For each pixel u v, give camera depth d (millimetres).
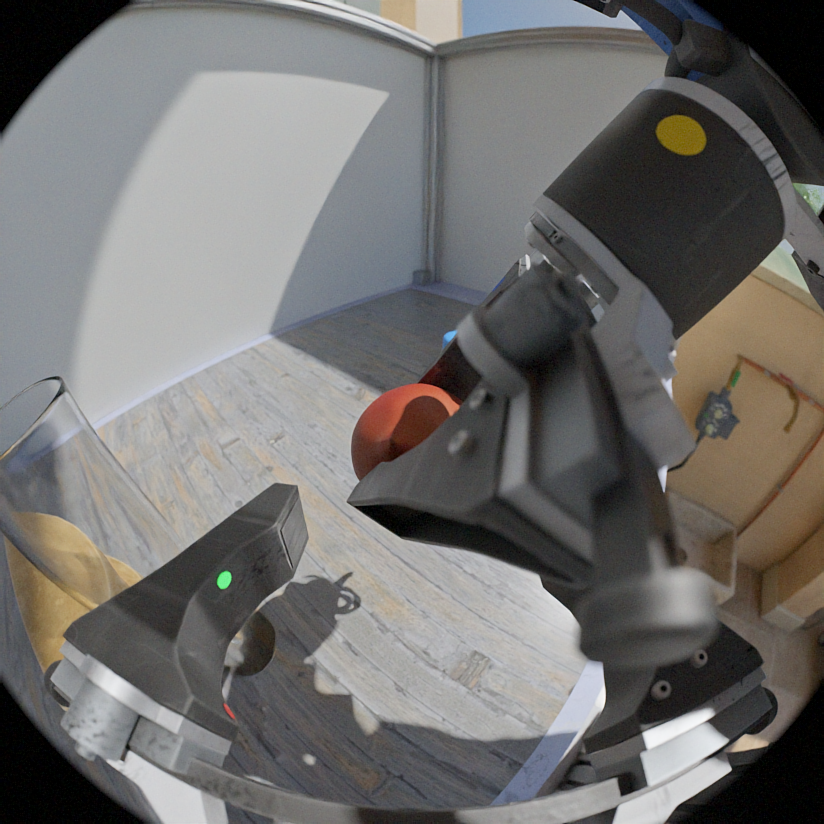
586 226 54
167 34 141
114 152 216
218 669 54
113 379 373
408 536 102
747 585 648
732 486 726
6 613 92
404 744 125
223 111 306
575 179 55
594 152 50
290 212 509
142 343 398
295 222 528
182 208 354
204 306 467
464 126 591
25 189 129
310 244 579
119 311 345
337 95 426
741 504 708
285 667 163
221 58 235
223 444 343
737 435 672
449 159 671
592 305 117
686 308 51
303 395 425
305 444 348
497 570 233
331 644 182
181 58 190
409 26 477
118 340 360
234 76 274
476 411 54
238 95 304
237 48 239
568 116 435
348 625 195
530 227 75
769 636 444
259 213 464
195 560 64
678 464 838
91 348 324
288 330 607
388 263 769
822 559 347
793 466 518
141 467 301
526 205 622
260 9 199
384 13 409
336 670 166
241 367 490
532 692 150
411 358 508
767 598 539
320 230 580
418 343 551
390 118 542
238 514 83
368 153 560
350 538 257
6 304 174
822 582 314
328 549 247
